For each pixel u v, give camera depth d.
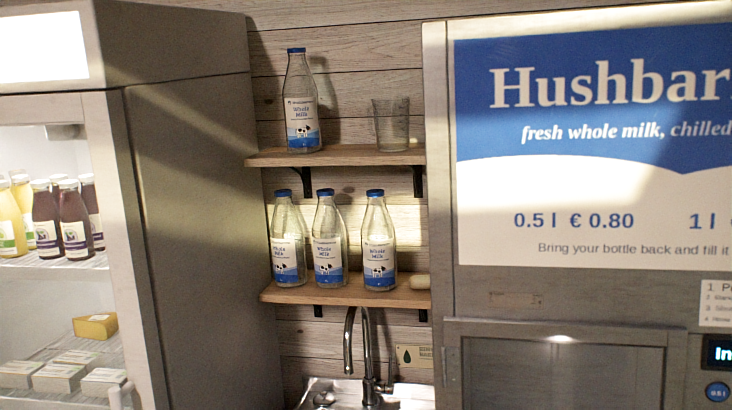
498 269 1.007
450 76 0.949
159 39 1.223
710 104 0.873
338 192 1.702
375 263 1.555
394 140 1.629
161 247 1.229
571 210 0.955
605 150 0.922
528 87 0.925
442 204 1.002
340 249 1.600
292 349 1.862
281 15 1.617
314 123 1.530
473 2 1.499
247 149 1.619
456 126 0.965
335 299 1.563
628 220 0.939
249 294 1.631
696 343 0.961
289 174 1.723
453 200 0.996
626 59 0.885
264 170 1.738
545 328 0.996
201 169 1.384
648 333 0.959
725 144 0.882
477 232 0.999
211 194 1.429
